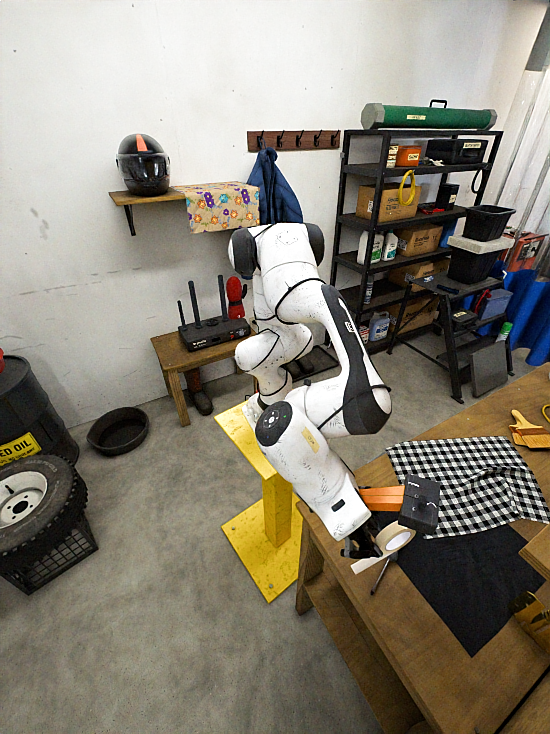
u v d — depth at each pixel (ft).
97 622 4.600
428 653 2.113
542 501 2.973
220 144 6.088
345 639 3.437
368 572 2.519
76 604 4.778
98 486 6.397
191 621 4.618
